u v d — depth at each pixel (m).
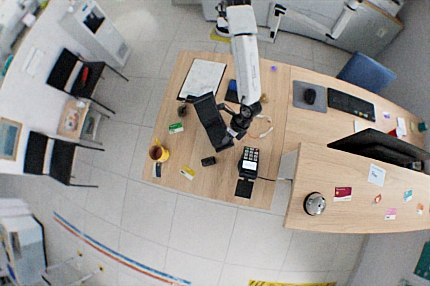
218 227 1.588
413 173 0.485
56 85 1.286
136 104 1.889
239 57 0.439
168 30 2.044
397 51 1.071
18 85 0.854
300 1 1.286
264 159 0.925
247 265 1.492
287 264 1.448
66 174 1.321
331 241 1.430
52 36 1.047
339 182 0.539
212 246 1.561
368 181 0.522
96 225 1.708
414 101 0.924
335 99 0.915
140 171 1.754
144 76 1.944
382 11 0.847
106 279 1.579
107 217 1.711
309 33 1.699
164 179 0.962
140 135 1.819
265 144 0.937
